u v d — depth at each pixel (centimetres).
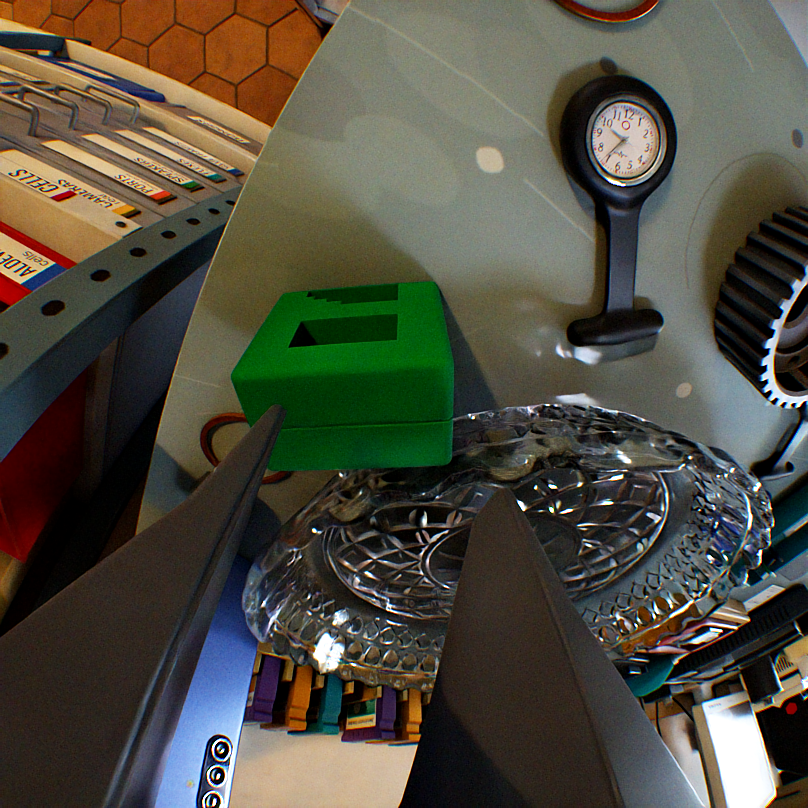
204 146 44.9
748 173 8.7
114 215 20.9
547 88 8.2
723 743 52.6
